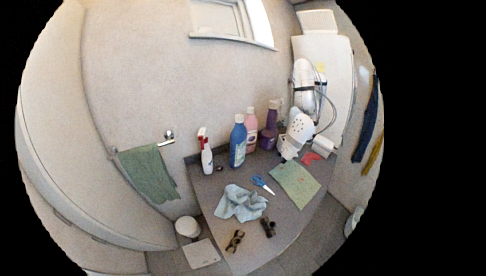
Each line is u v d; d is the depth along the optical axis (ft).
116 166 1.422
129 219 1.028
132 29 0.810
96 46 0.682
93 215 0.450
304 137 0.697
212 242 2.009
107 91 1.032
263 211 0.836
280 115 2.392
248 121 1.591
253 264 0.280
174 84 1.336
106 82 0.980
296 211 0.624
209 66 1.382
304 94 0.669
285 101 2.282
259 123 2.164
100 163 1.019
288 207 0.732
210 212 1.002
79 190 0.453
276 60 1.702
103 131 1.187
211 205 1.092
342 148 1.299
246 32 1.865
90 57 0.709
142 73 1.135
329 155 0.998
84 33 0.438
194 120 1.631
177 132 1.613
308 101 0.646
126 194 1.355
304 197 0.715
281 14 1.175
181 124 1.587
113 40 0.771
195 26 1.678
